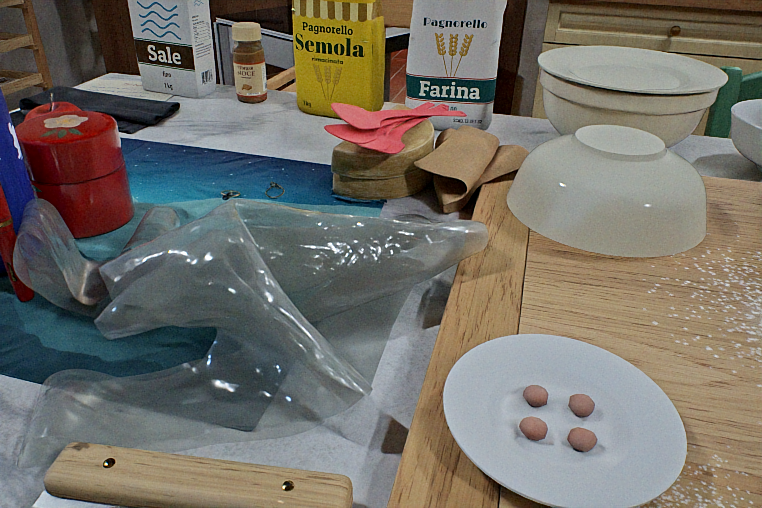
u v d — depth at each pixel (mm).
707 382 352
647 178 473
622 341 382
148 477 290
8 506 298
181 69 852
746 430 321
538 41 2605
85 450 303
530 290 429
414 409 360
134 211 557
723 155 728
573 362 346
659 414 310
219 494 283
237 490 285
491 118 772
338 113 544
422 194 615
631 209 463
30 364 384
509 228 507
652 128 622
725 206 553
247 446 334
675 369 361
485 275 444
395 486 285
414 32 722
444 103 756
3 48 2238
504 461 283
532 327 392
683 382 351
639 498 264
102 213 516
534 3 2536
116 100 794
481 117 760
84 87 899
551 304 415
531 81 2695
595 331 390
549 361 347
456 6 698
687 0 2001
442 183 592
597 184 473
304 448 333
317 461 326
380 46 779
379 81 800
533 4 2539
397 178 589
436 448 305
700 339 386
